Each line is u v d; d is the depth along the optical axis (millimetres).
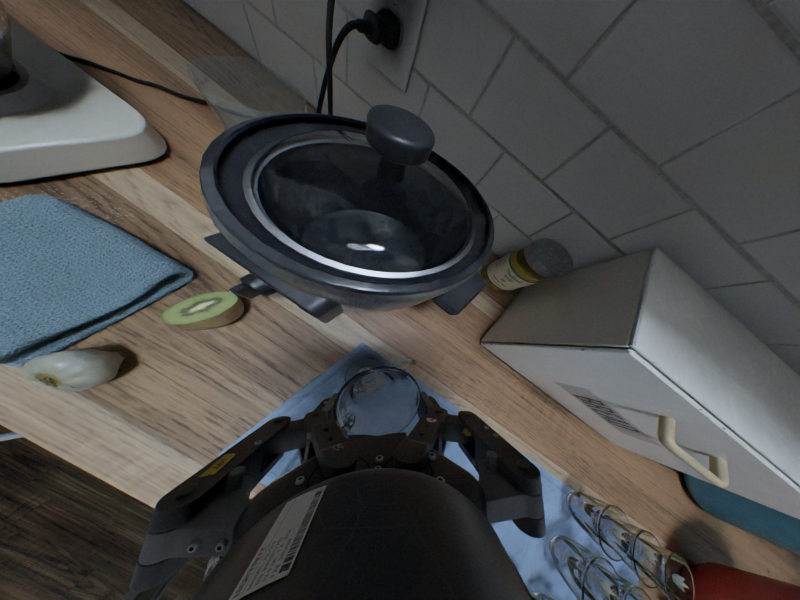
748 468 179
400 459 72
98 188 213
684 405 159
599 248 286
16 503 593
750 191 177
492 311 352
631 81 167
